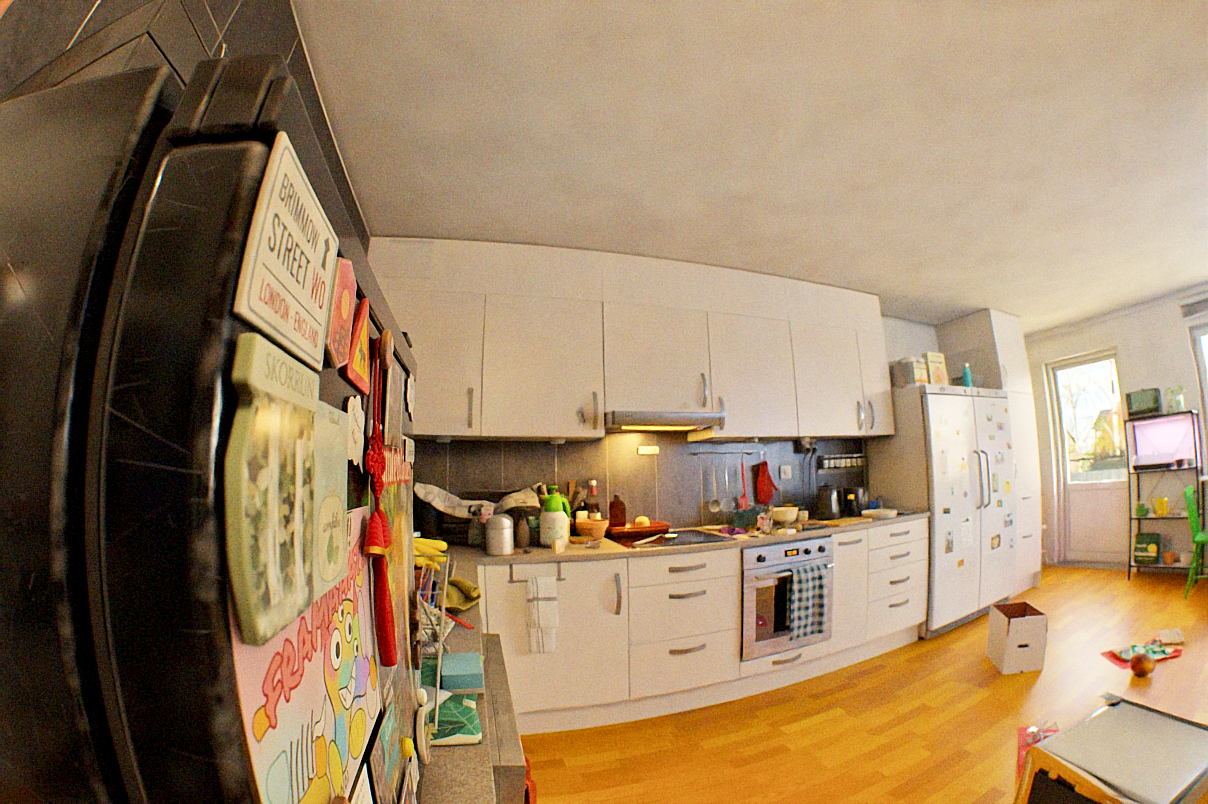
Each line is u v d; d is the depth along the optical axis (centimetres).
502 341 234.6
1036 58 92.3
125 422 9.0
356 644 22.5
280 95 11.4
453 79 126.6
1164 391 249.2
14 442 7.6
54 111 8.6
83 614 8.3
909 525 259.0
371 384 29.3
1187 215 138.0
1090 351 324.6
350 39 103.4
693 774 154.4
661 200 205.1
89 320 9.3
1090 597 243.6
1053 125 118.0
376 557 27.4
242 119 11.0
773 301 284.5
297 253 14.4
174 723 8.1
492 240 239.2
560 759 168.6
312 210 15.2
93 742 7.1
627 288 258.0
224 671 9.2
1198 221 138.6
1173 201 132.6
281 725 11.6
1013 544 285.5
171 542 9.0
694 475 288.0
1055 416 369.5
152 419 9.3
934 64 108.3
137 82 9.9
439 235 229.6
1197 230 146.5
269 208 11.6
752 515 259.2
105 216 9.4
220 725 8.6
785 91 132.4
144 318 9.5
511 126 152.4
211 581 9.4
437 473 247.6
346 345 21.5
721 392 263.8
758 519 250.5
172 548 9.0
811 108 139.1
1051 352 367.8
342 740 17.3
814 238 235.6
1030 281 261.5
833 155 164.0
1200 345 216.5
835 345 293.6
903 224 211.6
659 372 255.2
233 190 10.7
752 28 107.9
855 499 282.9
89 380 9.5
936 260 248.6
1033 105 112.1
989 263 243.3
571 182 190.1
